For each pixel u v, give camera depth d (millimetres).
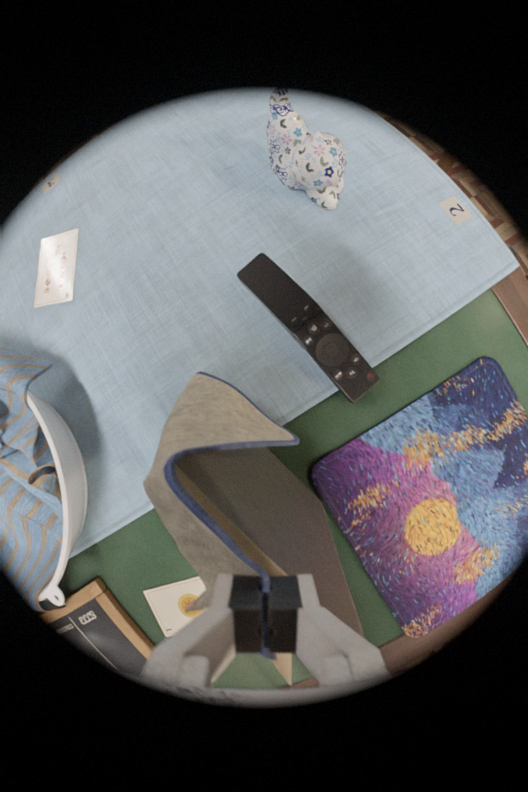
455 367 246
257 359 266
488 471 236
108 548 280
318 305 240
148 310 281
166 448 121
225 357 270
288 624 70
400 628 242
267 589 79
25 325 301
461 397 242
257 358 266
